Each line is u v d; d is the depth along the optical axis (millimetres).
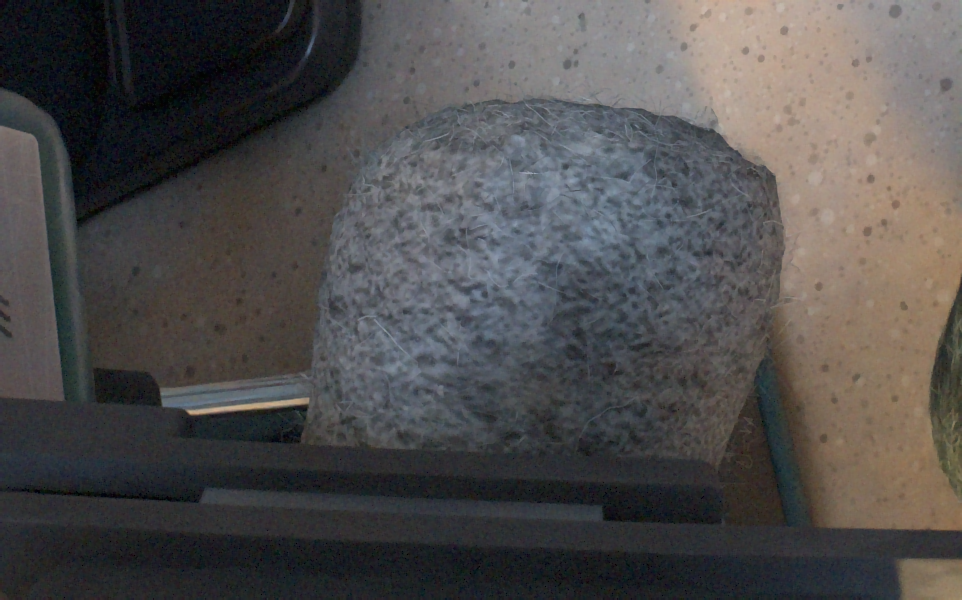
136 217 614
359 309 249
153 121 591
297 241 577
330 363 253
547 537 196
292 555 193
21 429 216
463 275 242
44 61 588
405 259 246
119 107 600
